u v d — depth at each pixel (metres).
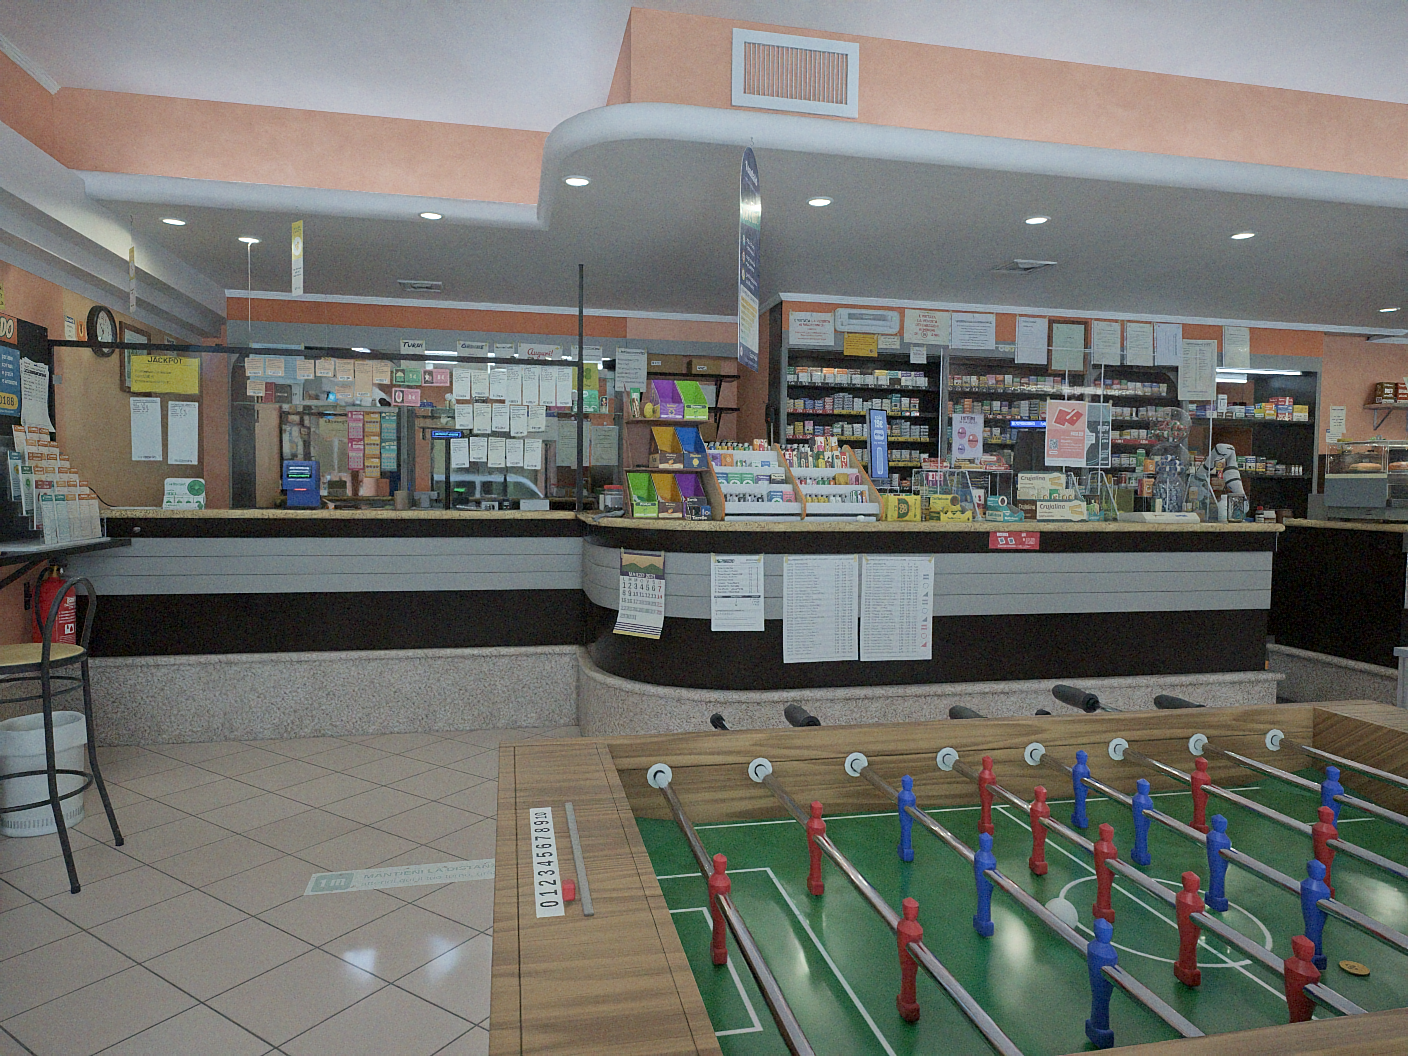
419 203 4.145
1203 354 6.361
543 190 3.793
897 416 6.045
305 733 4.264
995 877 0.888
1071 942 0.766
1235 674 4.006
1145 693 3.924
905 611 3.684
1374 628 4.269
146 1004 2.093
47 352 3.992
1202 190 3.637
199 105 4.183
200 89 4.074
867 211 3.966
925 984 0.828
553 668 4.499
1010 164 3.402
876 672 3.686
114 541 3.877
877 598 3.656
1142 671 3.954
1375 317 6.236
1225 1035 0.562
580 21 3.435
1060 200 3.784
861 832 1.190
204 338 6.046
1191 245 4.456
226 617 4.197
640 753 1.194
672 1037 0.553
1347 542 4.407
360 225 4.276
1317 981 0.701
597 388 6.310
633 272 5.163
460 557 4.396
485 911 2.565
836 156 3.309
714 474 3.711
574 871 0.788
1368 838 1.189
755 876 1.052
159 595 4.133
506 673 4.451
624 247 4.618
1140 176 3.519
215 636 4.191
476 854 2.957
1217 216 3.979
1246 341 6.431
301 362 4.238
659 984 0.612
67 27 3.526
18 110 3.774
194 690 4.152
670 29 3.359
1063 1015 0.782
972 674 3.779
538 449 4.490
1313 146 3.982
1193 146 3.854
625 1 3.288
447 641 4.415
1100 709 1.594
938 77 3.593
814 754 1.247
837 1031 0.755
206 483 6.091
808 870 1.070
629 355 6.353
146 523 4.085
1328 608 4.509
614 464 6.644
